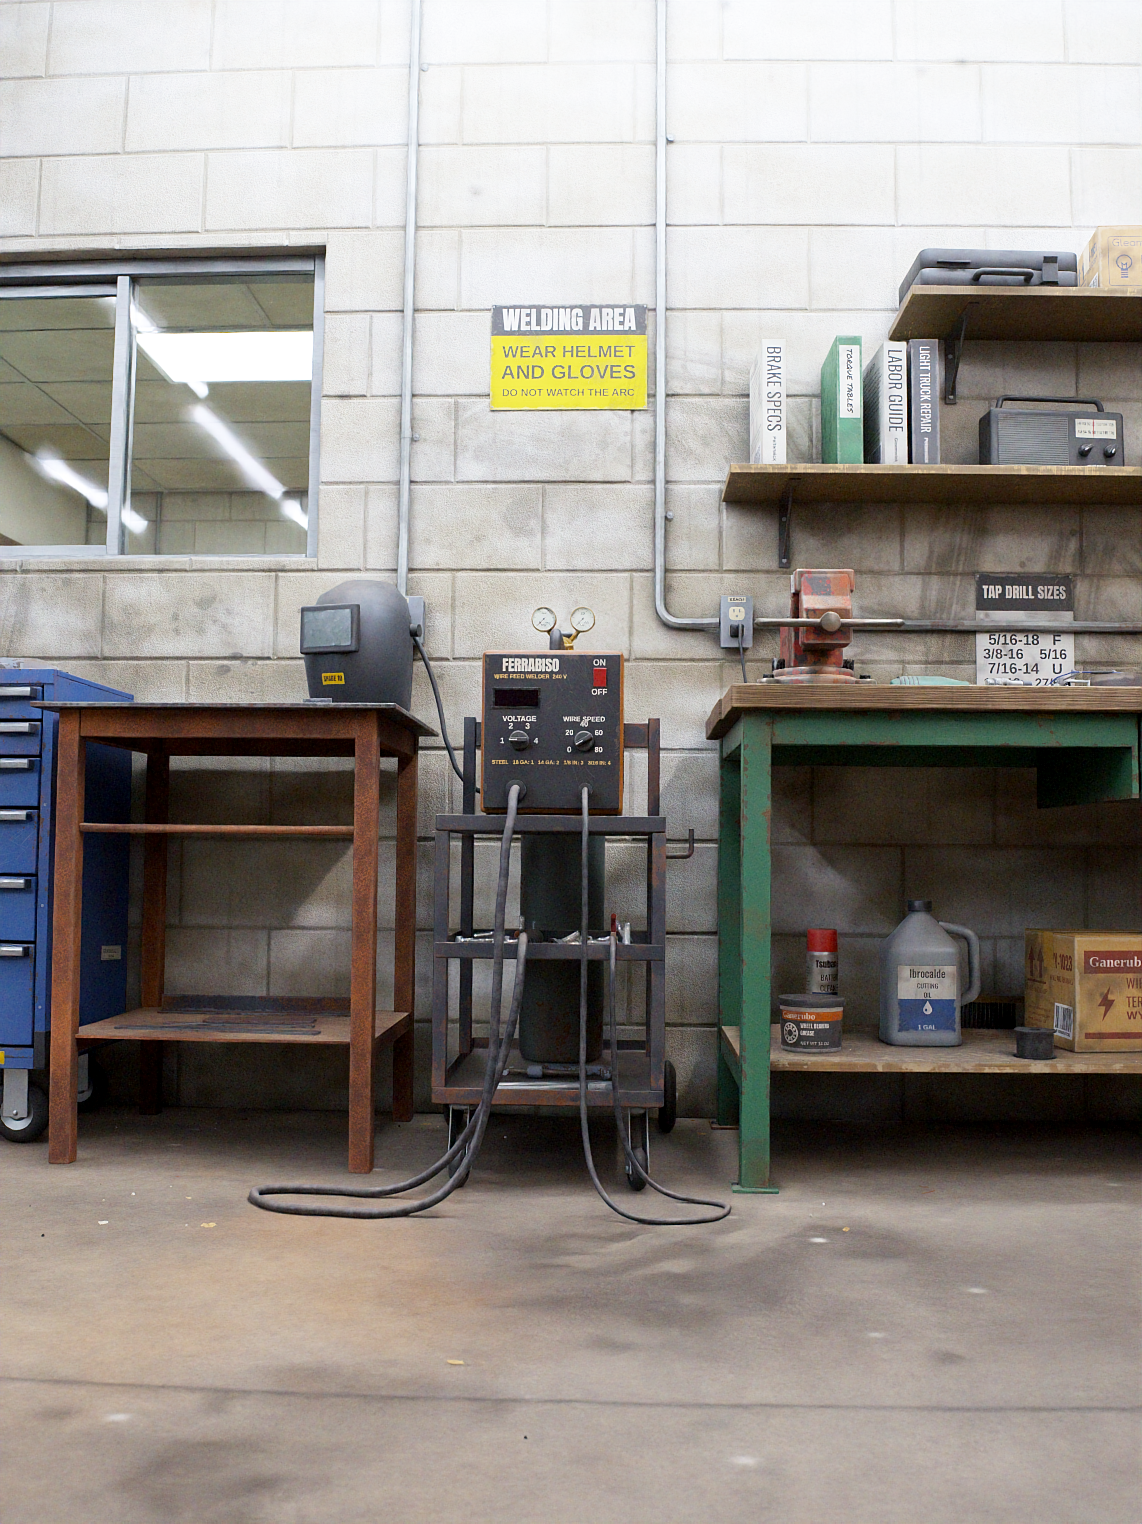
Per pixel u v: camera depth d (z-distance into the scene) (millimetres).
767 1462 1330
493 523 3217
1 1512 1195
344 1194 2373
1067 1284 1896
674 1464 1326
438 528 3222
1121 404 3172
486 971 3158
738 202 3237
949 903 3124
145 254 3334
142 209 3298
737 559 3189
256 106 3301
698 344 3222
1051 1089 3090
